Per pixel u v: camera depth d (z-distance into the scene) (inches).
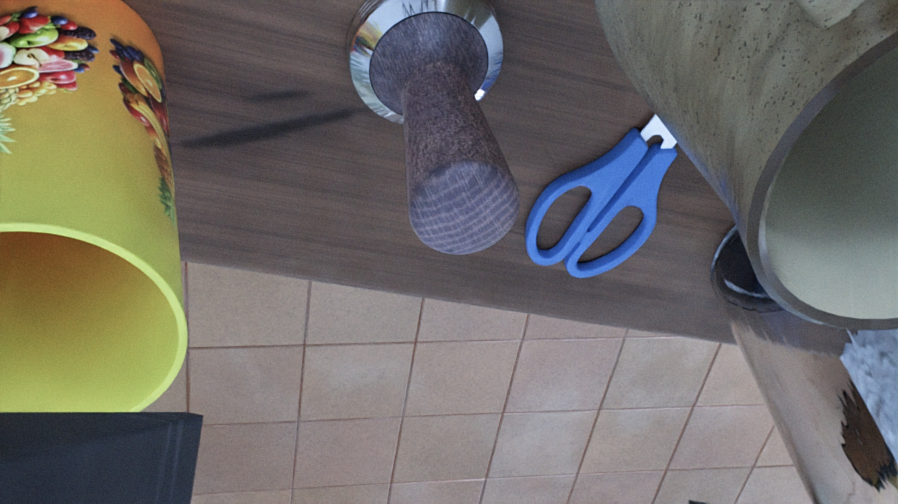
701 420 90.30
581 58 16.90
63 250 14.93
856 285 11.61
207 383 77.96
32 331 13.95
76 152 12.13
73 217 11.34
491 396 84.04
